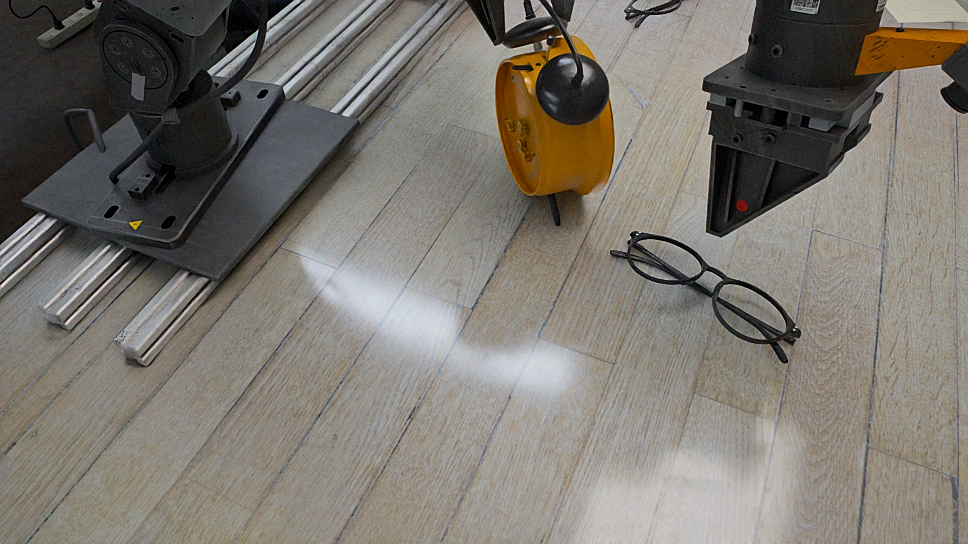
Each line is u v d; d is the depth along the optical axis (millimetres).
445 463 403
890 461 404
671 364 448
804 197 549
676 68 665
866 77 352
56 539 372
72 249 511
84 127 1982
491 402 429
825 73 335
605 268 500
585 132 468
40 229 497
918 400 430
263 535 375
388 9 720
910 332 464
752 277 495
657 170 569
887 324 468
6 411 423
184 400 429
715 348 456
